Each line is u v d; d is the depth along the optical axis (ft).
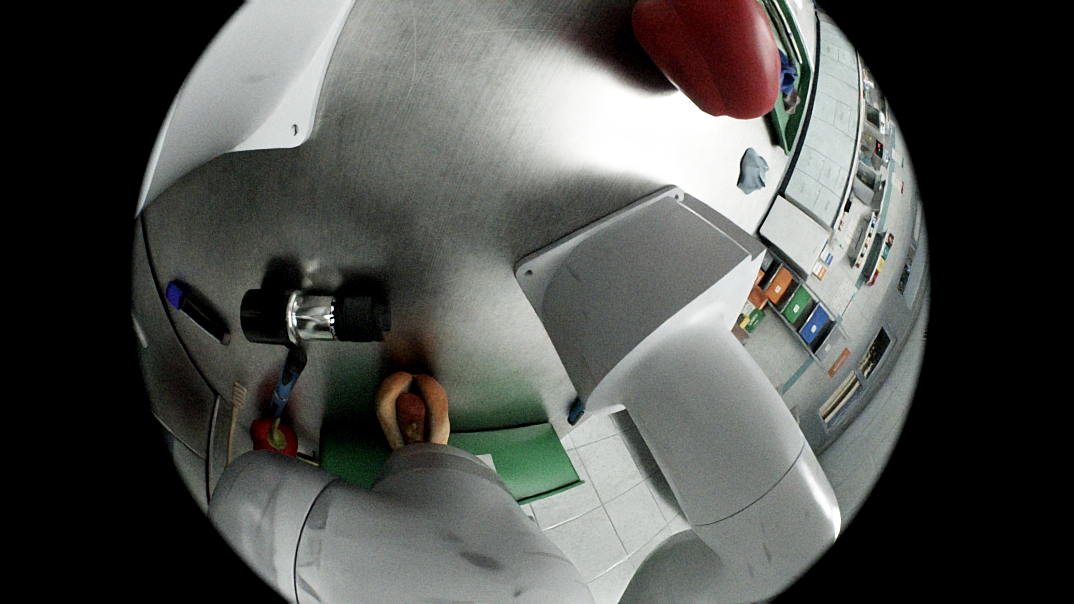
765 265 6.749
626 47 0.272
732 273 0.325
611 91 0.326
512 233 0.448
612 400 0.454
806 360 5.122
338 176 0.277
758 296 0.553
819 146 3.614
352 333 0.353
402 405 0.469
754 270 0.371
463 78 0.260
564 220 0.466
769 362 6.676
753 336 7.618
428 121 0.284
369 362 0.525
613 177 0.437
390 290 0.431
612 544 1.210
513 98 0.300
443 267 0.443
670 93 0.344
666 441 0.309
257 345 0.358
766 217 6.563
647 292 0.360
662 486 1.869
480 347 0.615
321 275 0.355
